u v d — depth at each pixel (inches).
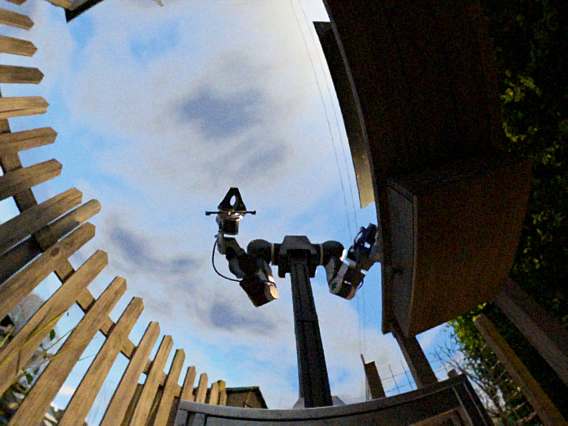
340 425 7.81
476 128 15.04
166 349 33.80
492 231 13.73
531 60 13.59
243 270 27.75
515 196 12.47
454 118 14.87
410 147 16.08
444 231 13.57
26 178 16.46
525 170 11.55
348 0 11.56
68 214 24.50
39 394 10.12
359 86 14.38
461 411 6.95
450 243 14.00
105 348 21.66
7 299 11.32
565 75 10.57
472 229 13.58
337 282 28.88
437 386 8.75
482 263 15.04
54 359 13.87
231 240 28.17
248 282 28.49
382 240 19.43
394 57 13.28
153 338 31.92
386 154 16.37
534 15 10.14
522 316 14.76
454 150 16.00
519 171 11.61
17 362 9.70
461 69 13.04
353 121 56.86
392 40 12.71
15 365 9.36
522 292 16.62
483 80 13.27
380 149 16.22
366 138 16.15
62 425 10.31
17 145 15.15
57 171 21.60
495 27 16.12
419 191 13.07
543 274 21.09
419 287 15.57
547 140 15.97
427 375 15.63
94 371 18.18
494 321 34.60
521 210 13.00
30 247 16.74
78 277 21.90
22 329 11.78
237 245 28.40
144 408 22.18
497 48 16.71
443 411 7.22
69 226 23.95
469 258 14.69
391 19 11.96
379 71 13.83
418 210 12.91
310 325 22.20
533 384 11.24
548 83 13.16
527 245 24.95
